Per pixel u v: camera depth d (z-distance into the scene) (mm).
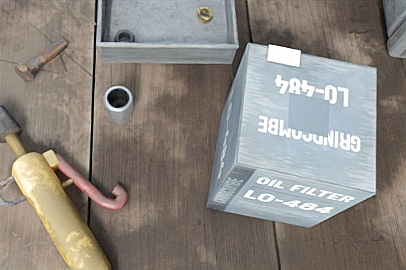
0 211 386
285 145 295
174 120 436
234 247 394
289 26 493
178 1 489
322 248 400
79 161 411
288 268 390
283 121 302
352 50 488
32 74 427
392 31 469
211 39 473
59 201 366
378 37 499
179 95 447
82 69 448
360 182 287
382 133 452
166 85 450
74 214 367
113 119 418
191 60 456
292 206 348
